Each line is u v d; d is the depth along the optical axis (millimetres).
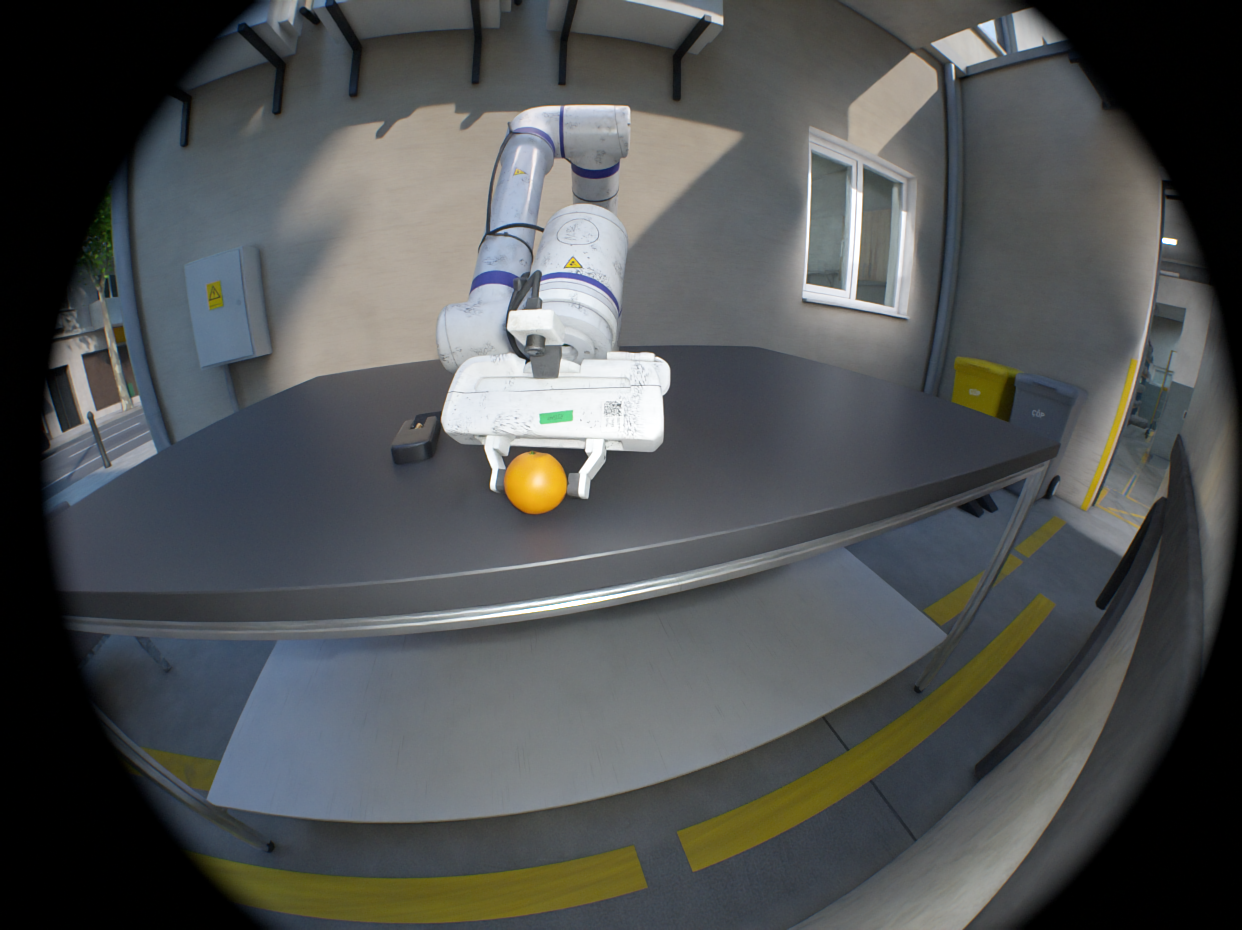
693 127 1578
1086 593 1058
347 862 422
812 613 952
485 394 312
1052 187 1471
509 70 1208
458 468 376
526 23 1104
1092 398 1621
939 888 112
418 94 1131
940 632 824
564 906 446
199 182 856
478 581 231
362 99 1043
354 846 461
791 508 309
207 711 600
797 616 946
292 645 721
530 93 1295
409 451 383
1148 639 104
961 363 2279
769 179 1809
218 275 1016
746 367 1032
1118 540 1362
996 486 459
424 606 226
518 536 268
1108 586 589
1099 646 279
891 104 1742
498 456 312
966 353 2646
